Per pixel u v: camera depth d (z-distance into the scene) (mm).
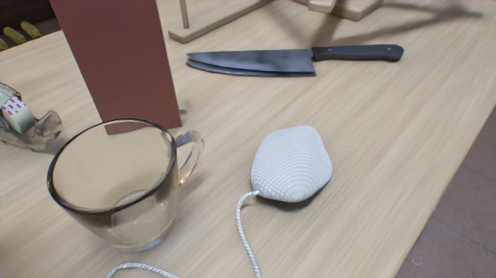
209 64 467
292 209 297
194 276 255
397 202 301
